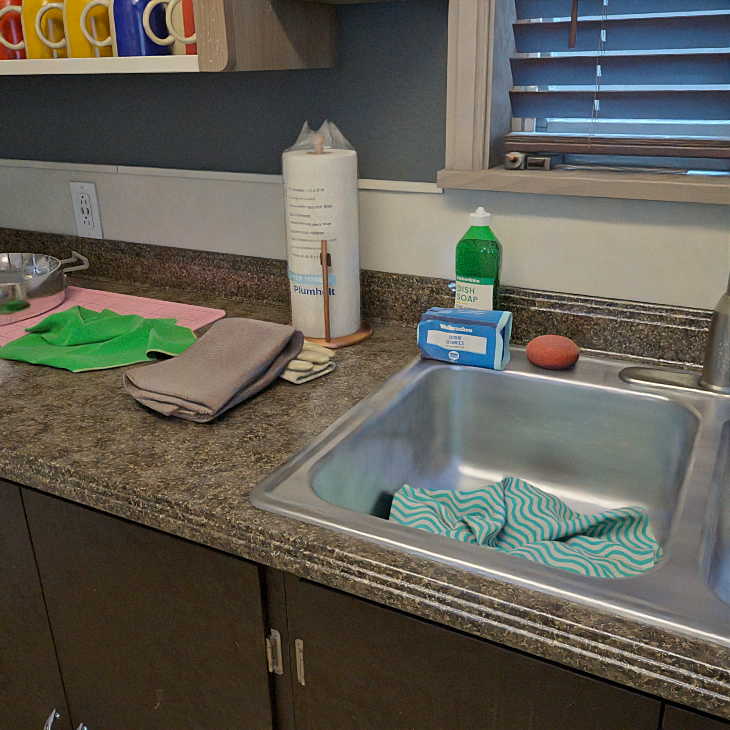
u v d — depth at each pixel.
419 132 1.178
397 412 1.011
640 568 0.877
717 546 0.947
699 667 0.561
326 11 1.142
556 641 0.608
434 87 1.142
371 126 1.212
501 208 1.152
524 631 0.620
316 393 1.029
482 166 1.142
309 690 0.811
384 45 1.156
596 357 1.113
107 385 1.070
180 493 0.796
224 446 0.892
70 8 1.112
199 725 0.935
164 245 1.501
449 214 1.195
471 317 1.078
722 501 0.952
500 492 0.990
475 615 0.638
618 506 1.054
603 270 1.112
